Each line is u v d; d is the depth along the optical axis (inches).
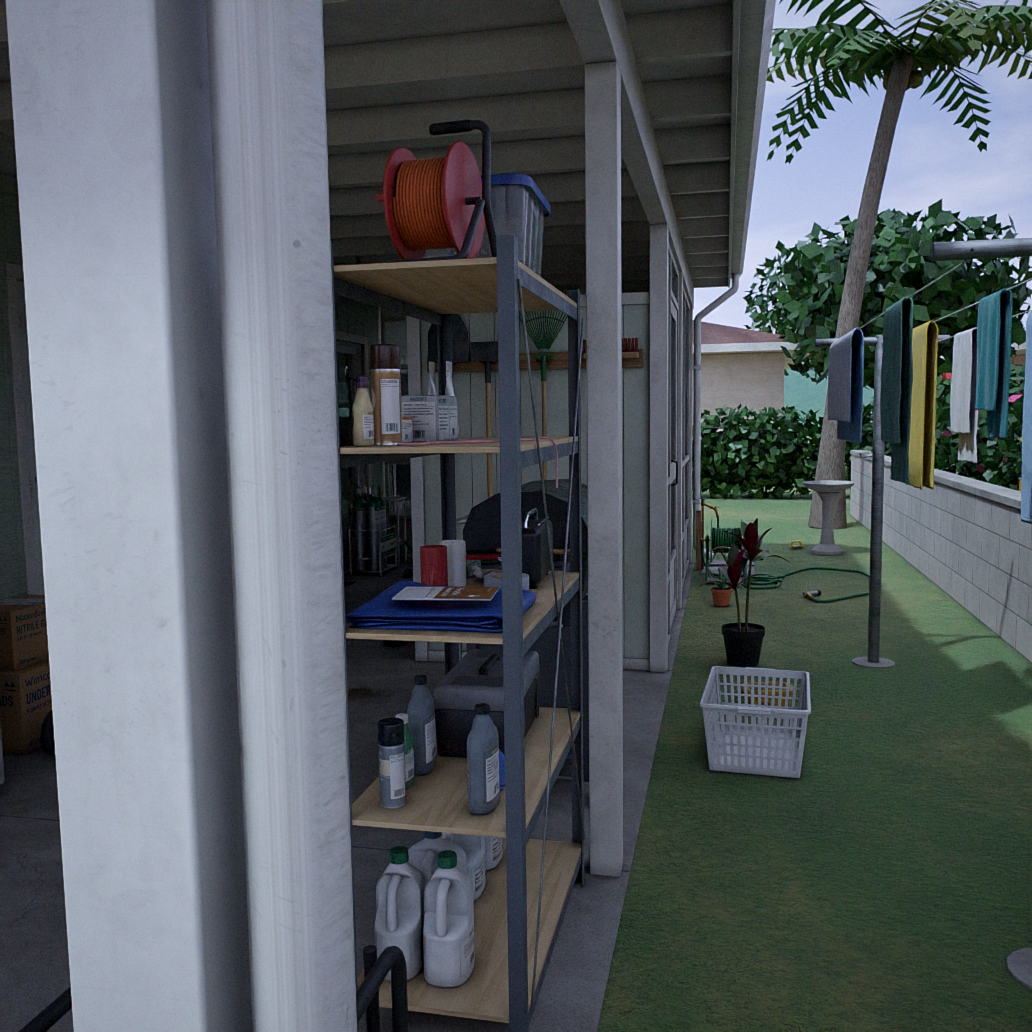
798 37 421.36
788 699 172.50
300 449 20.86
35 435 21.25
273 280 20.32
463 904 83.02
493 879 101.04
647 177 152.00
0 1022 85.73
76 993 22.56
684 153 170.02
